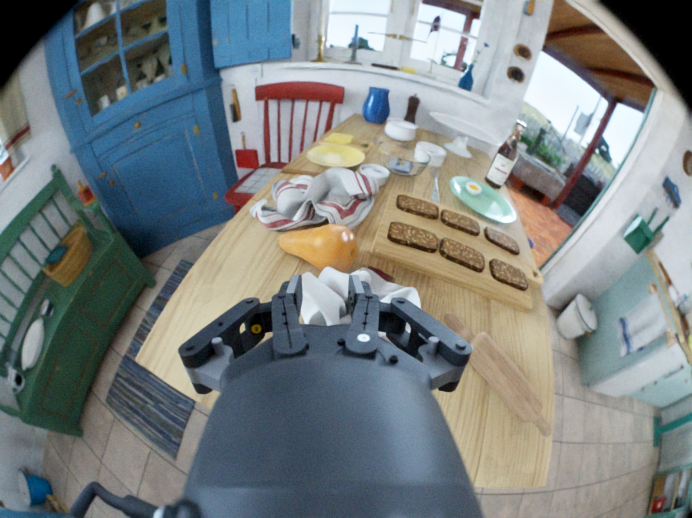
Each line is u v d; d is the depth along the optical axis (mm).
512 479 198
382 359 91
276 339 86
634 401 874
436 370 94
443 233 376
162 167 904
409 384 51
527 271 357
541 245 1663
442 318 310
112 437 703
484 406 250
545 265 1370
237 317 114
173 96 611
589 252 875
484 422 240
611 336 812
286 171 468
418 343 116
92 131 461
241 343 119
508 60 360
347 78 680
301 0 365
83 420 690
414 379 54
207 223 1371
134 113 552
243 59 588
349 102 782
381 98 595
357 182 377
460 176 508
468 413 246
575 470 708
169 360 252
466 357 93
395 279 338
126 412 780
